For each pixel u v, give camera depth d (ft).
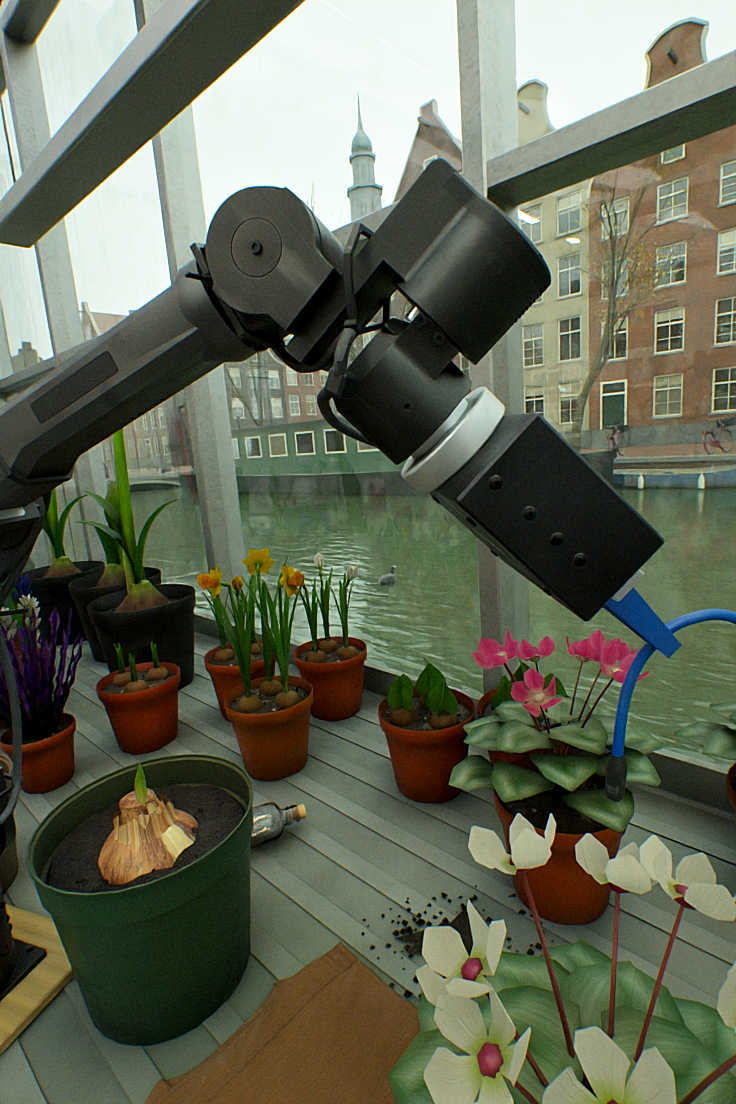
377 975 1.516
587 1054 0.580
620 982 0.893
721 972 1.455
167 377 1.018
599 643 1.617
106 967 1.300
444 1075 0.652
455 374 0.915
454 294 0.827
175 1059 1.343
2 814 1.471
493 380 2.482
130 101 2.305
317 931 1.667
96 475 6.073
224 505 4.397
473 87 2.284
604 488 0.821
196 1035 1.394
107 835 1.534
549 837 0.824
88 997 1.372
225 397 4.332
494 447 0.838
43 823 1.485
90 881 1.383
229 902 1.426
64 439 1.069
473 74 2.274
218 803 1.658
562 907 1.601
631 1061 0.760
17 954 1.606
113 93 2.271
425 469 0.928
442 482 0.932
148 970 1.312
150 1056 1.353
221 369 4.289
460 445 0.897
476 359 0.908
